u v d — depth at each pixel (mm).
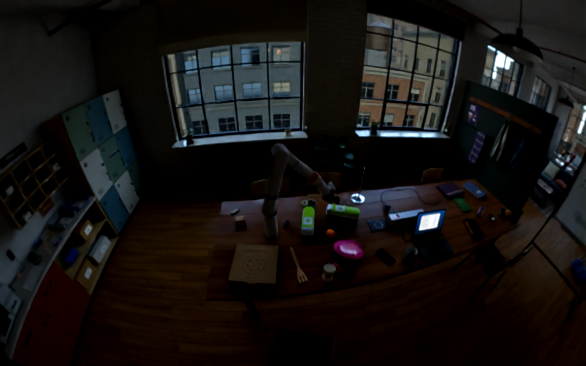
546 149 1550
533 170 1807
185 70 2436
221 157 3142
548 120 1440
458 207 1768
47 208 1252
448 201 1855
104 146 1968
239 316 1605
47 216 1238
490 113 2522
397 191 2011
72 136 1386
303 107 2961
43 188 1211
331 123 3156
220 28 2123
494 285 1493
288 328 1182
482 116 2714
